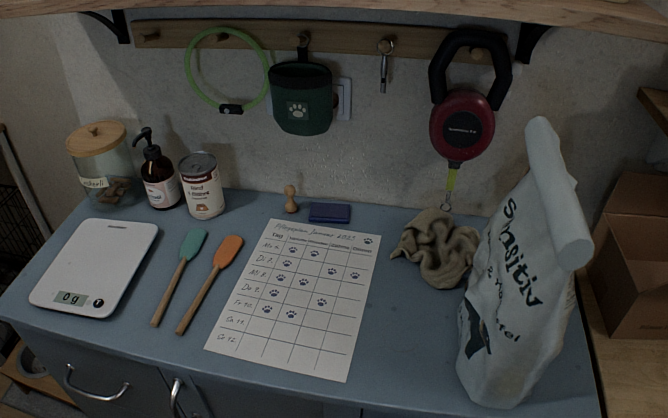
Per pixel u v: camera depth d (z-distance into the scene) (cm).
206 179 79.6
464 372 56.2
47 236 167.8
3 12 54.0
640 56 59.6
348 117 76.5
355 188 86.8
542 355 44.4
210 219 84.9
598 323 67.8
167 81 80.0
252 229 82.5
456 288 70.5
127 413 83.5
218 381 63.2
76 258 74.3
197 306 67.9
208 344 63.0
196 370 59.8
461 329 61.7
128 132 89.4
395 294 70.0
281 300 69.4
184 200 89.7
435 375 58.5
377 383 57.9
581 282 75.1
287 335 64.2
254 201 89.0
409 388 57.1
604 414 56.1
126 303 68.9
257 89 77.6
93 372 73.5
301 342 63.3
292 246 78.8
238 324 65.8
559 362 58.6
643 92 60.8
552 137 47.2
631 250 76.5
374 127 77.7
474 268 61.7
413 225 76.9
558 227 36.8
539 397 54.7
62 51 80.0
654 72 60.5
